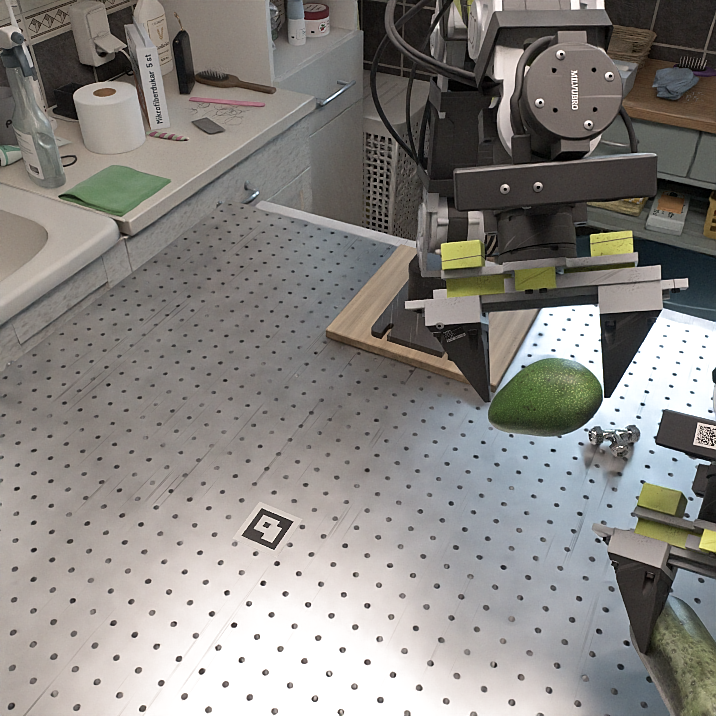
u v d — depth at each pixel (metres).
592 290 0.541
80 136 1.486
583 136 0.461
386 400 0.928
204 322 1.047
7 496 0.815
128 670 0.667
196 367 0.975
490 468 0.845
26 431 0.888
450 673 0.665
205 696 0.649
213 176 1.404
